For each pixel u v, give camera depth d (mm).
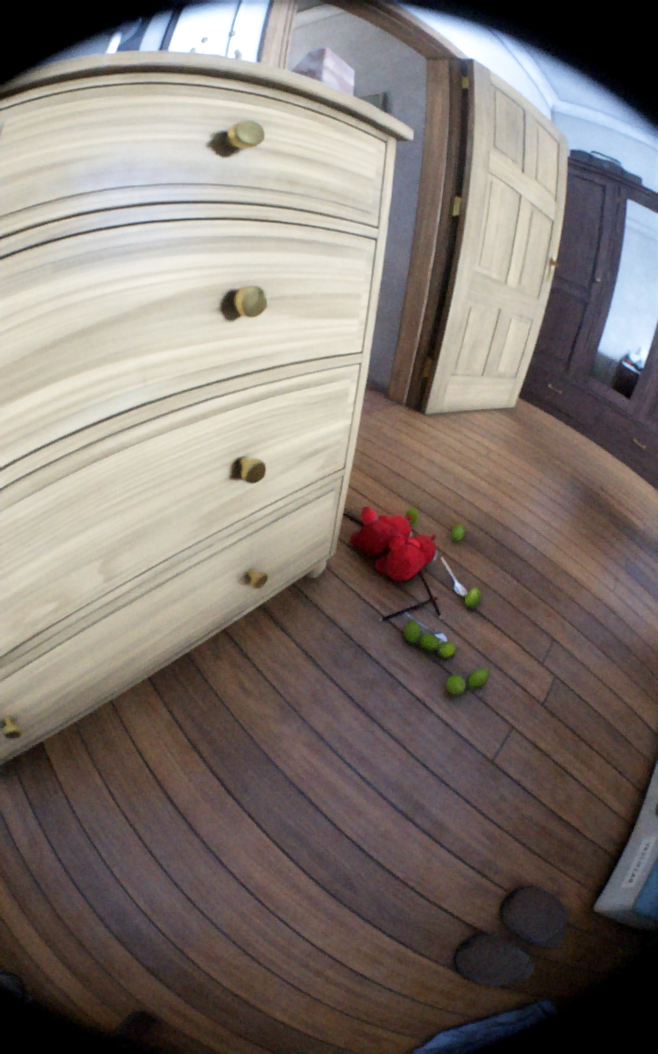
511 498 1117
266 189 204
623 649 661
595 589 822
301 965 222
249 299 254
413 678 643
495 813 426
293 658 668
